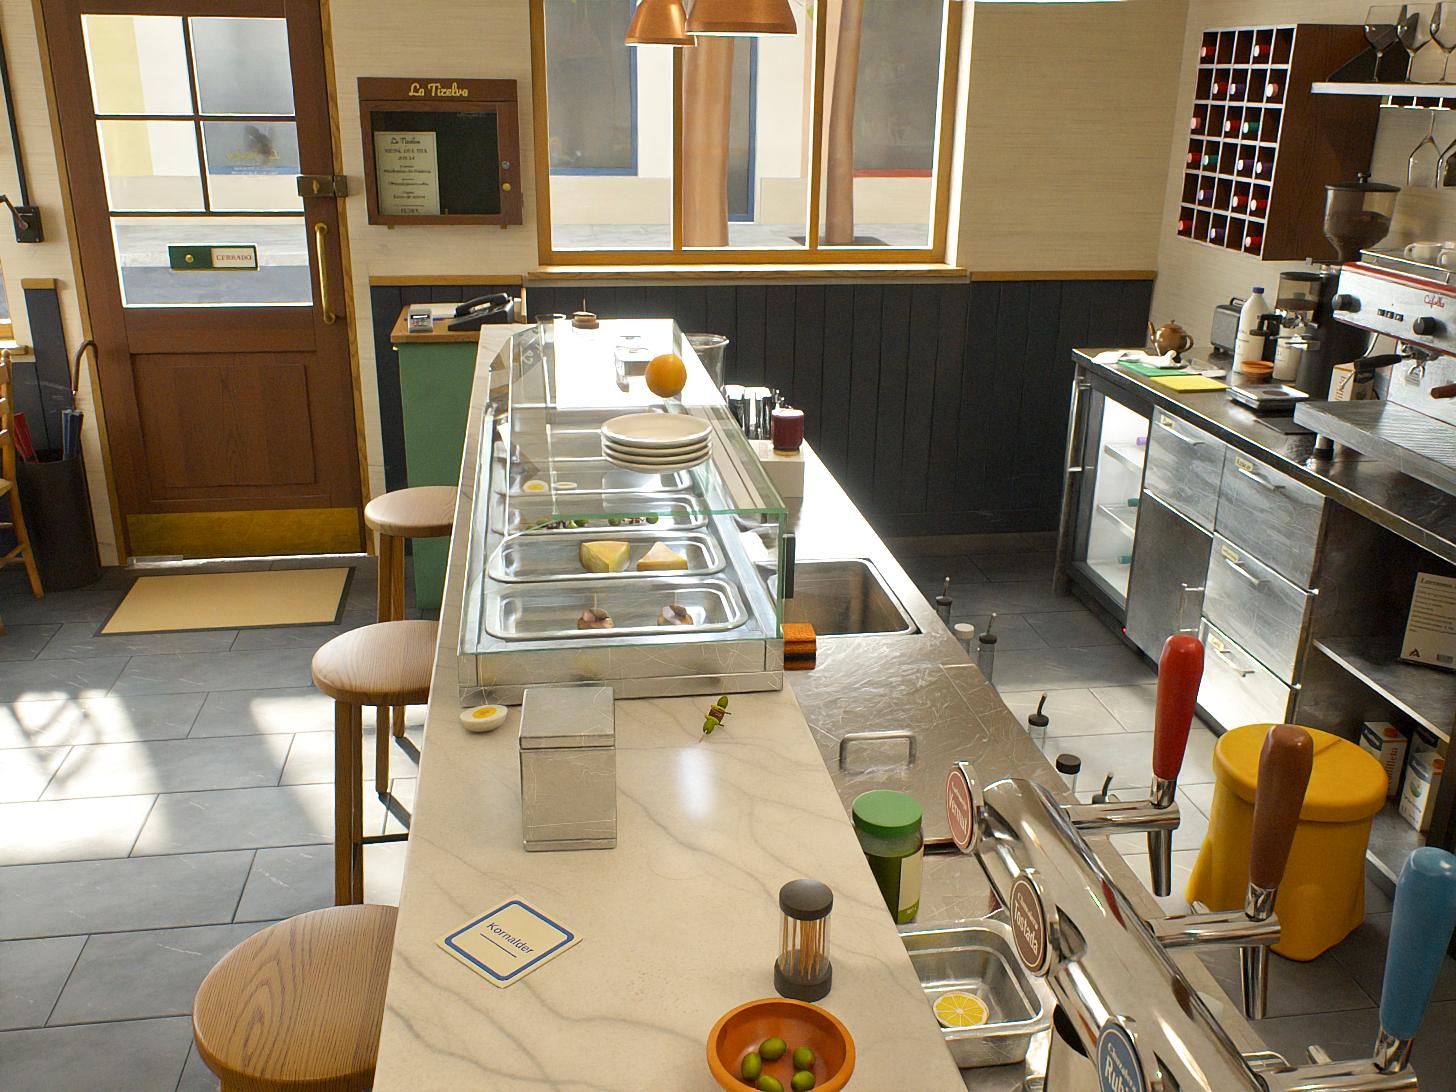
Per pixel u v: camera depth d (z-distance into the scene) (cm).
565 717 124.7
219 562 502.3
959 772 102.8
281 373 483.2
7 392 440.7
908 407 522.6
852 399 517.9
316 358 483.9
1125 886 156.4
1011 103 488.9
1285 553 330.8
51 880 306.6
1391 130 376.0
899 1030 103.3
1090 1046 81.5
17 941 285.2
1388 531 318.1
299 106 452.8
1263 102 386.3
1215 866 295.1
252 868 312.4
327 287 469.1
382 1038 101.7
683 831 129.8
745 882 121.8
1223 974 280.8
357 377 487.1
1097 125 496.6
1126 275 516.0
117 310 466.6
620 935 114.1
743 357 505.4
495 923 115.1
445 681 160.5
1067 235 509.5
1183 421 380.0
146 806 337.6
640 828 130.2
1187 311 496.3
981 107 487.8
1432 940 73.6
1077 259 513.4
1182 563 383.8
